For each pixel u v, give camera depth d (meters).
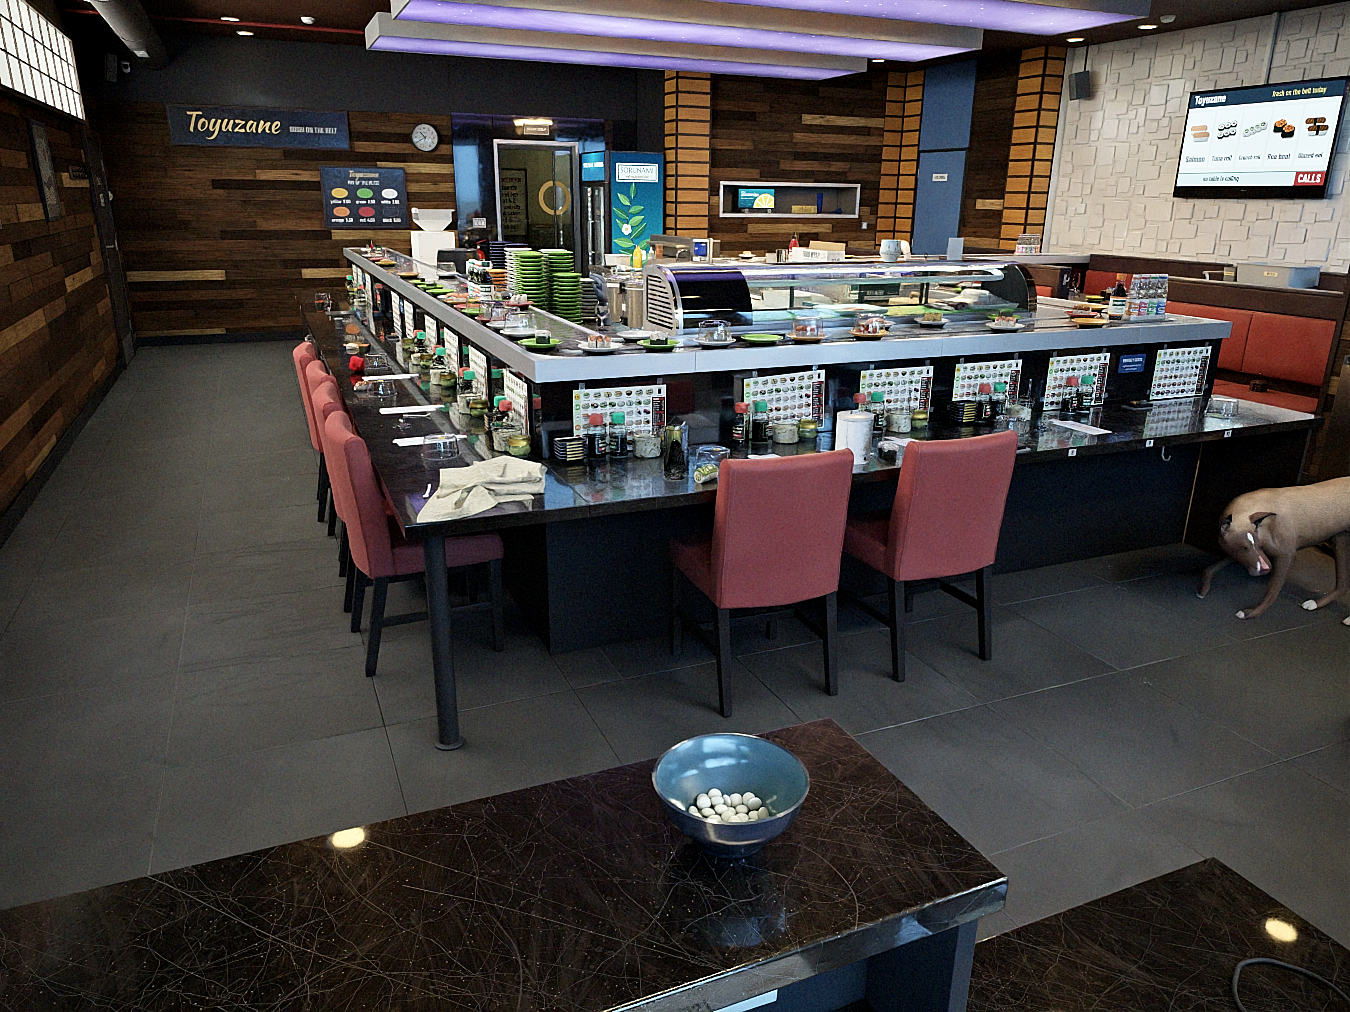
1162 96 8.553
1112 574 4.170
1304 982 1.021
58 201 6.545
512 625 3.603
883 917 0.633
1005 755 2.801
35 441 5.203
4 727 2.877
